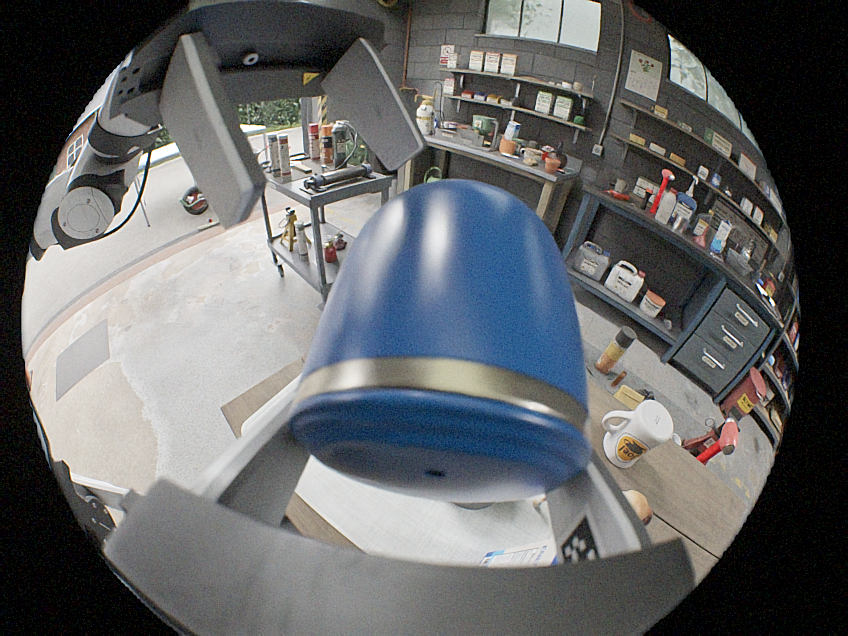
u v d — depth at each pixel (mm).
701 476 396
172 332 1583
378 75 96
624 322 2020
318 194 1181
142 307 1716
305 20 65
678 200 1364
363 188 1340
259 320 1735
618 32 1122
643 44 1041
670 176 1283
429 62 2432
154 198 3468
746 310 1082
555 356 53
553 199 2414
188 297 1836
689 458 435
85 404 1063
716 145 1015
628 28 1019
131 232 2624
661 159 1544
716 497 345
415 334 51
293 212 1683
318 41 81
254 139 6598
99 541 144
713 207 1371
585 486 62
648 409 403
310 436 59
